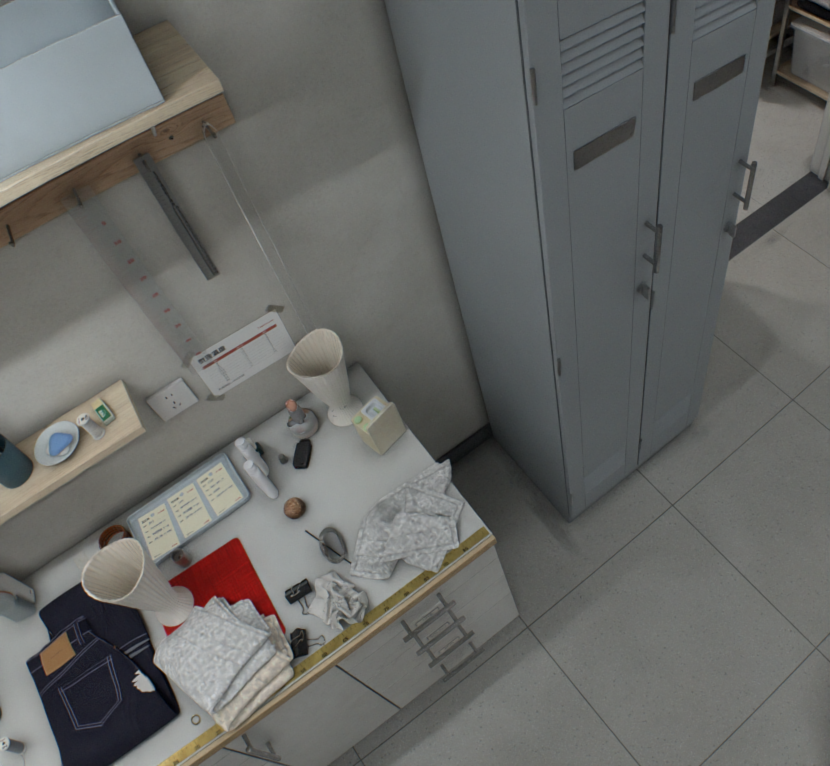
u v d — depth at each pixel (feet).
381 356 6.136
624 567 7.196
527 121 3.502
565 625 6.871
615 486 7.759
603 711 6.354
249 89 3.934
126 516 5.176
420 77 4.272
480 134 4.023
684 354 6.564
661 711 6.319
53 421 4.314
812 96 11.847
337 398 5.303
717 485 7.684
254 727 4.500
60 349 4.076
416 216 5.410
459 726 6.340
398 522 4.900
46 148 2.717
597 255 4.560
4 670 4.446
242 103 3.957
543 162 3.677
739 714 6.249
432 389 6.940
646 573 7.142
